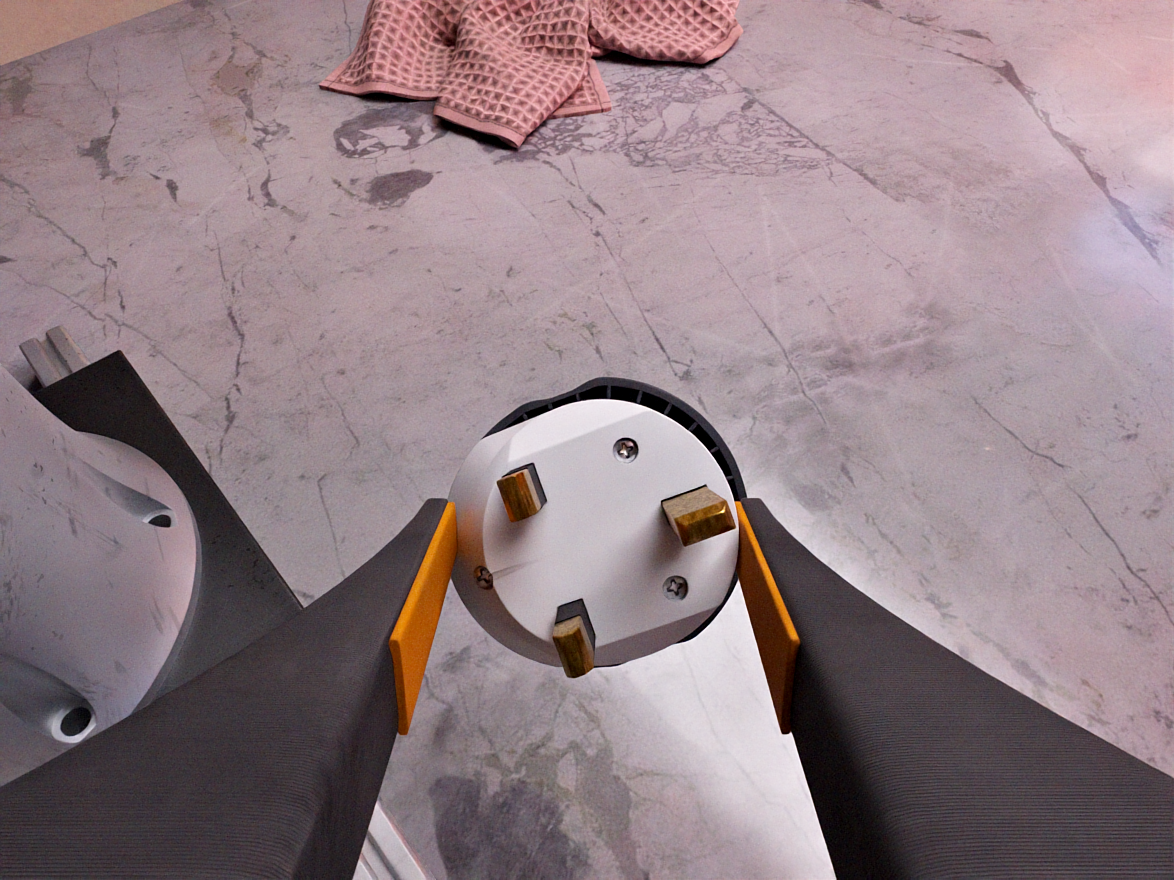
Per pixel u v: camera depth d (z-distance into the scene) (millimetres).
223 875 63
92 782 72
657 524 127
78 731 264
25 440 235
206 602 290
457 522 136
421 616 108
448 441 364
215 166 492
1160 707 286
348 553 331
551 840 265
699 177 474
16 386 247
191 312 417
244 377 389
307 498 347
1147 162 473
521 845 265
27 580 232
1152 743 279
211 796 71
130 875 63
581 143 497
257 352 399
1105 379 376
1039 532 329
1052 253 428
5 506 223
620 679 297
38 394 351
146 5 1127
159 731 79
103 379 355
